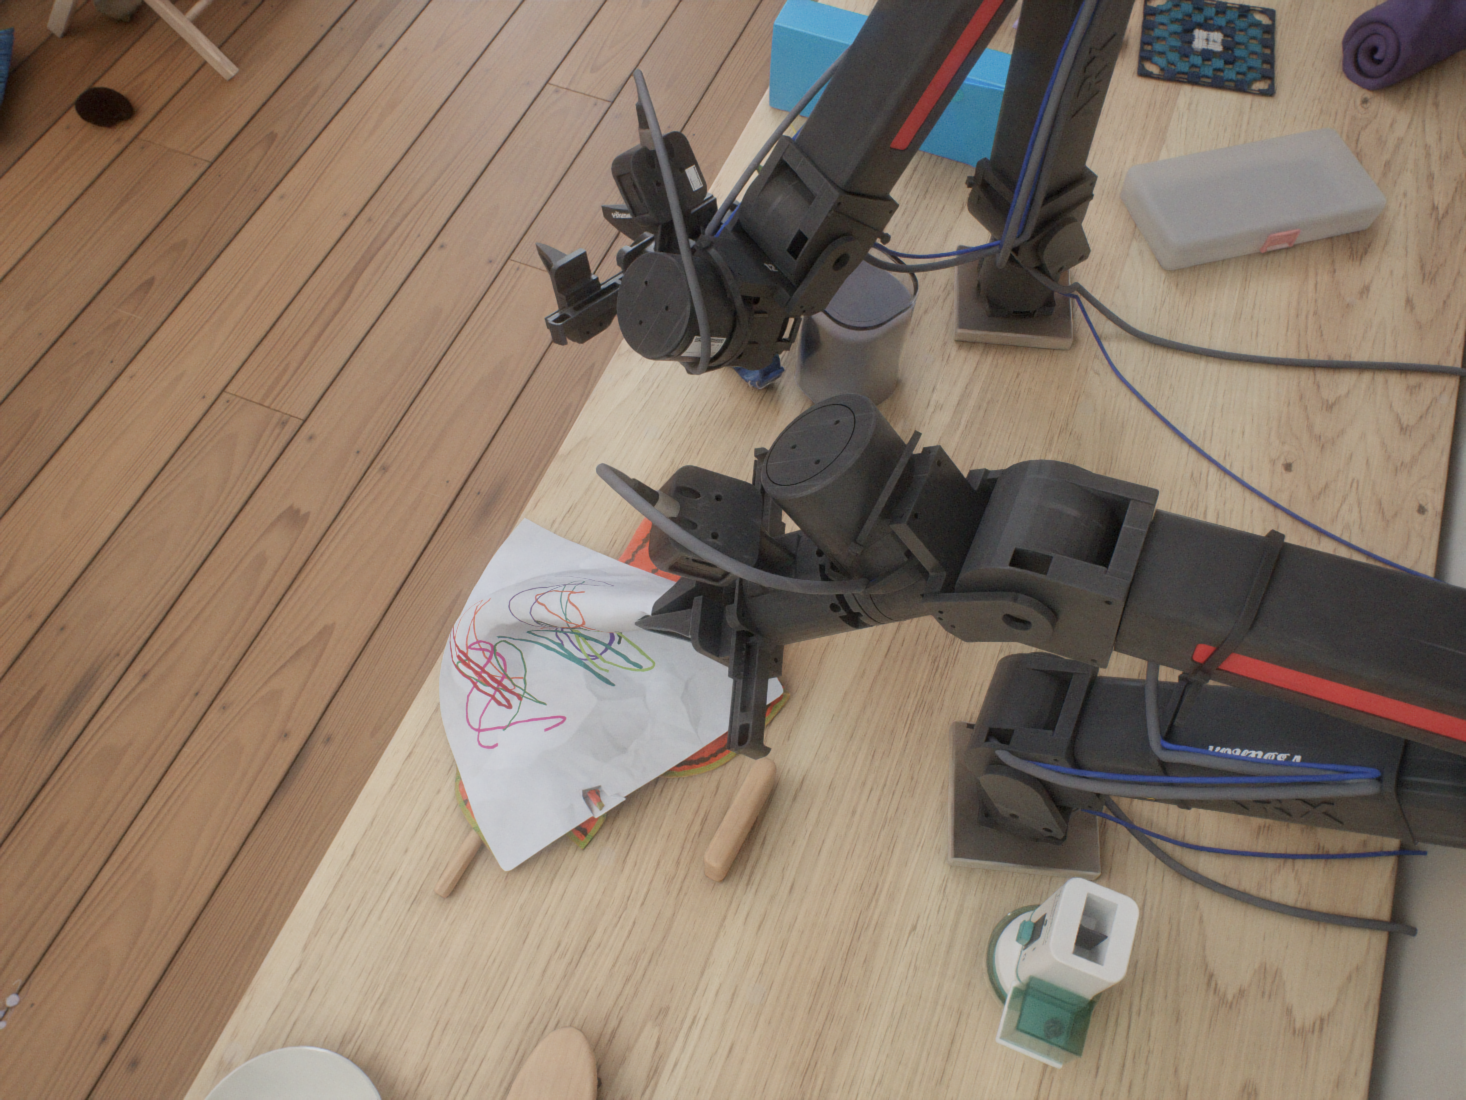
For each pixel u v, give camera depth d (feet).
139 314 6.340
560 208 6.748
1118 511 1.663
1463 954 2.193
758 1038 2.276
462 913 2.387
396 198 6.776
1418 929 2.390
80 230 6.634
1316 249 3.293
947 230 3.317
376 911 2.387
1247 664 1.571
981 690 2.635
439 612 5.482
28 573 5.565
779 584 1.613
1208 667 1.597
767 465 1.776
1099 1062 2.260
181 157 6.923
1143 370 3.079
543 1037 2.274
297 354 6.216
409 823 2.476
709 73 7.320
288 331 6.291
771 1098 2.225
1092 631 1.637
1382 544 2.828
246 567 5.590
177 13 6.957
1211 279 3.235
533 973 2.331
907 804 2.505
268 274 6.486
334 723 5.211
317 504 5.764
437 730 2.578
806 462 1.715
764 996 2.314
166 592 5.522
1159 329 3.147
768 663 2.017
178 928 4.776
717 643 2.027
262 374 6.150
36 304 6.368
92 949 4.733
